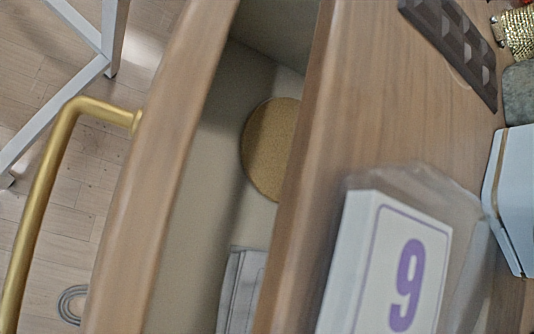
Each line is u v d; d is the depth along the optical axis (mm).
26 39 668
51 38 704
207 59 101
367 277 91
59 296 650
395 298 97
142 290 81
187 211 199
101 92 768
